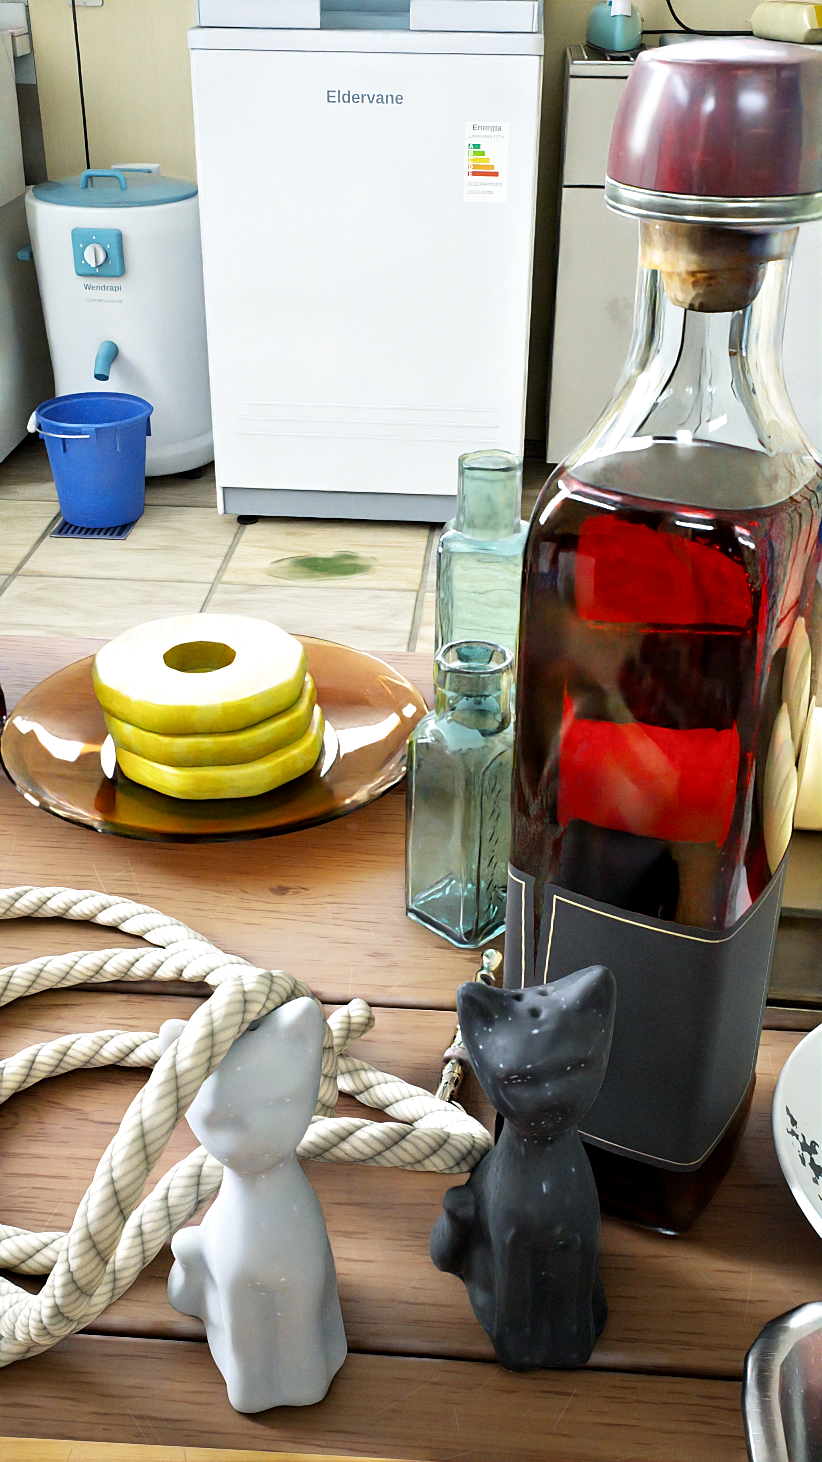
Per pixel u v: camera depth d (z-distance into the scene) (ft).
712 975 1.229
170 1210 1.268
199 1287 1.254
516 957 1.325
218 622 2.207
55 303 9.728
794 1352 1.107
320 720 2.141
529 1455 1.205
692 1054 1.272
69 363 9.907
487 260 8.600
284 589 8.768
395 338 8.865
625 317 9.524
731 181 0.966
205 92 8.269
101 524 9.527
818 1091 1.481
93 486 9.367
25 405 10.539
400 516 9.466
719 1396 1.254
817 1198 1.363
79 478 9.342
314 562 9.117
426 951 1.775
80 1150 1.490
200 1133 1.113
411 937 1.798
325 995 1.705
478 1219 1.269
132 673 2.059
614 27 8.940
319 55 8.131
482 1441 1.215
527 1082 1.134
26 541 9.380
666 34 9.692
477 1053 1.154
